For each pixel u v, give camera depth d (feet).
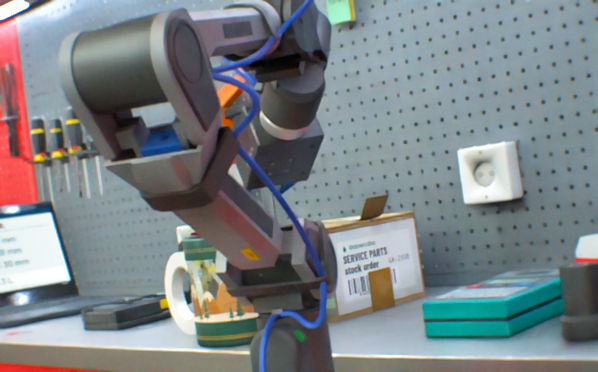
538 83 4.413
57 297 6.701
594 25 4.190
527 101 4.462
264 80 2.997
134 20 2.172
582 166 4.301
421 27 4.830
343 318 4.205
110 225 6.794
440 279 4.902
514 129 4.525
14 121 7.546
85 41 2.053
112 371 4.390
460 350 3.158
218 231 2.386
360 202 5.214
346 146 5.243
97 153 6.807
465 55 4.670
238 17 2.513
